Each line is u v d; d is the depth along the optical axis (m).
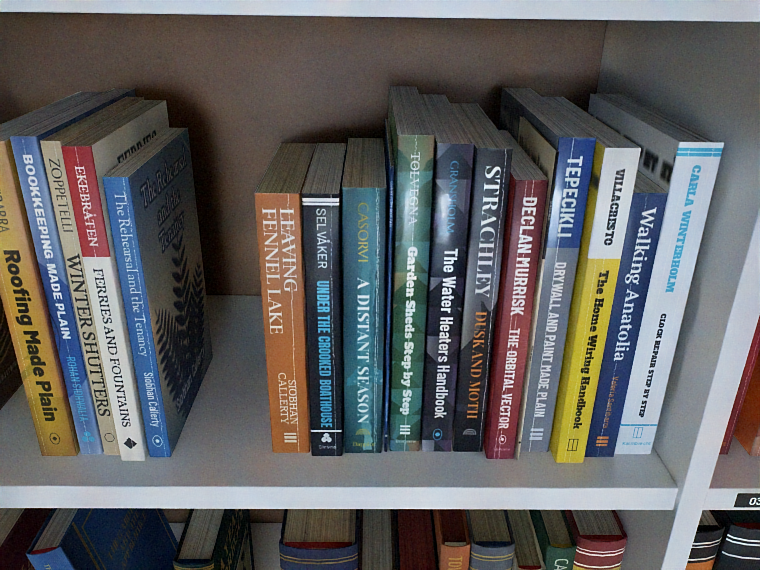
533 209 0.402
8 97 0.630
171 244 0.477
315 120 0.643
